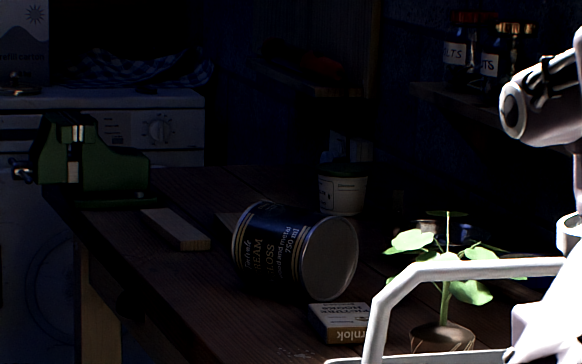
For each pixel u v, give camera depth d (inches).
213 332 70.73
